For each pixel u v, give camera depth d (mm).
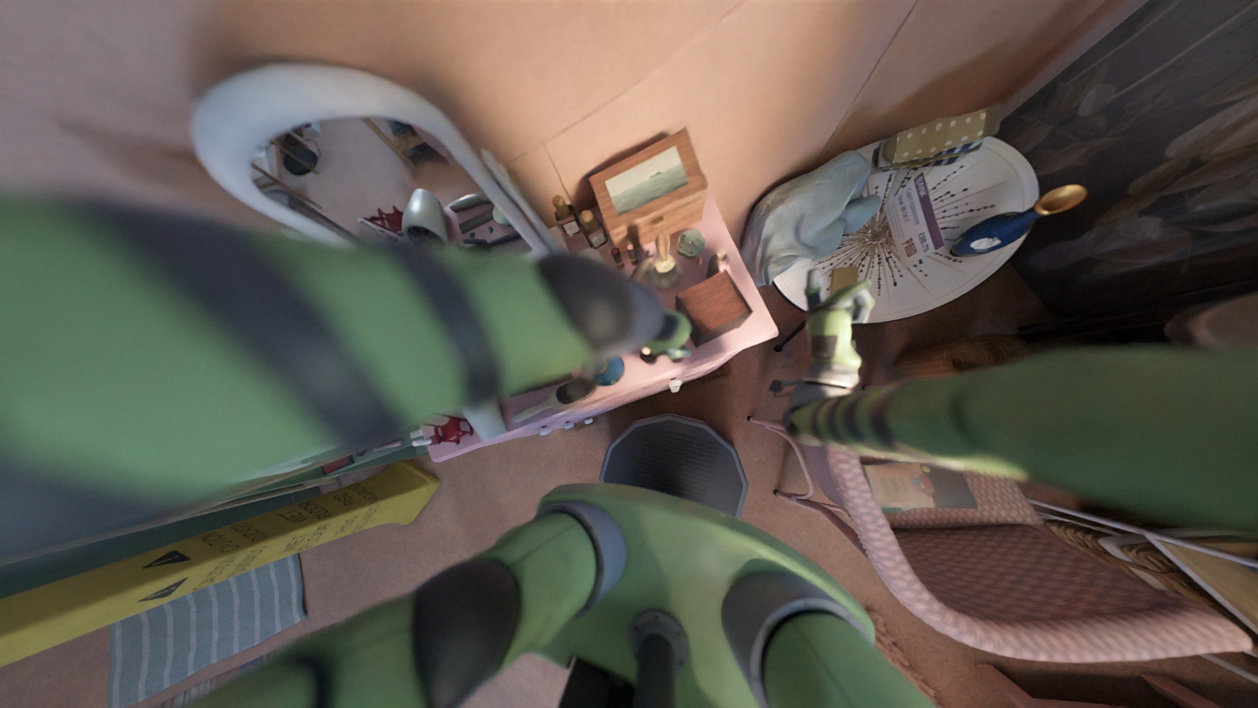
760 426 1316
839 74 664
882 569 625
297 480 1139
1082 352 167
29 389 56
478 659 265
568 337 132
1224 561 904
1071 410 144
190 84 410
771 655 347
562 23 430
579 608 377
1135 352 159
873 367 1254
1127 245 1022
